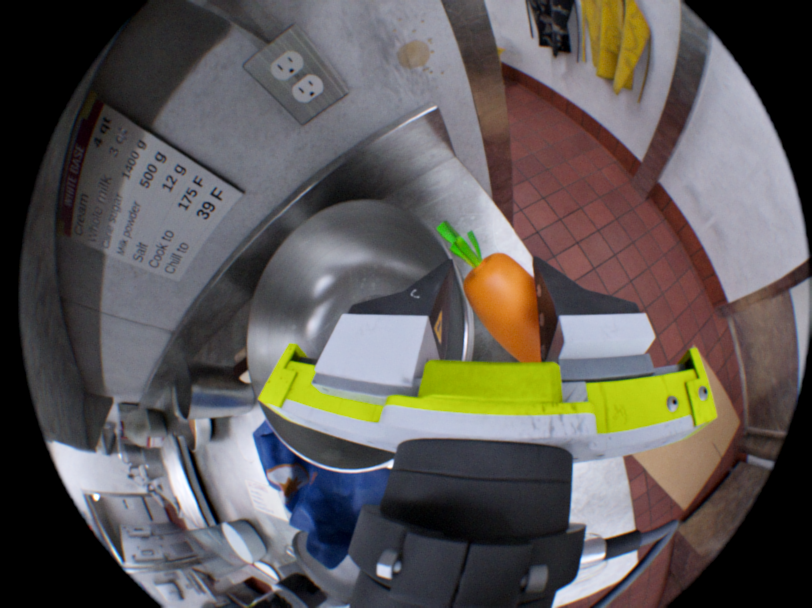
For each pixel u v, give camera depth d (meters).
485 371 0.055
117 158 0.094
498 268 0.123
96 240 0.130
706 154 0.364
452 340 0.240
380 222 0.251
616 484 0.161
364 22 0.144
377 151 0.285
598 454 0.051
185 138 0.158
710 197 0.459
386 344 0.084
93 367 0.273
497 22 0.985
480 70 0.236
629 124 0.763
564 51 0.746
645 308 0.860
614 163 1.050
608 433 0.050
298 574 0.232
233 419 0.392
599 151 1.100
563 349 0.070
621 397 0.056
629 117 0.728
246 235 0.341
